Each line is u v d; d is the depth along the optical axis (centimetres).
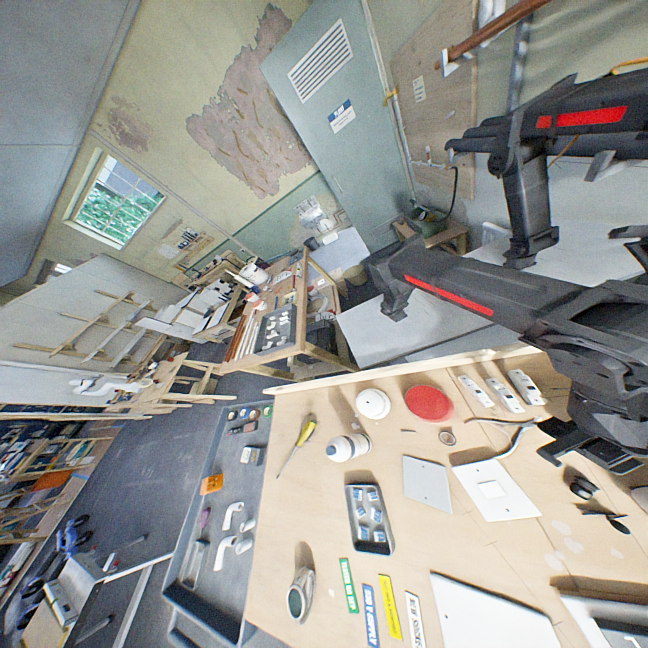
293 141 255.5
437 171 125.5
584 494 27.2
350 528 37.4
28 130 191.0
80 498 260.1
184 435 225.4
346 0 105.1
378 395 49.4
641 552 23.8
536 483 30.9
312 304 203.1
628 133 33.0
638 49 37.4
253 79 208.6
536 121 29.6
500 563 28.2
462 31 64.2
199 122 235.6
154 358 382.1
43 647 97.1
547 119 28.5
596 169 35.9
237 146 257.2
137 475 224.8
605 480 28.0
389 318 68.3
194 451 198.9
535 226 42.7
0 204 238.7
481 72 67.5
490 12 53.6
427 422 43.5
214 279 414.0
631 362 10.9
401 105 123.1
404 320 64.4
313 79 126.6
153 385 191.2
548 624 23.7
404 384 51.3
